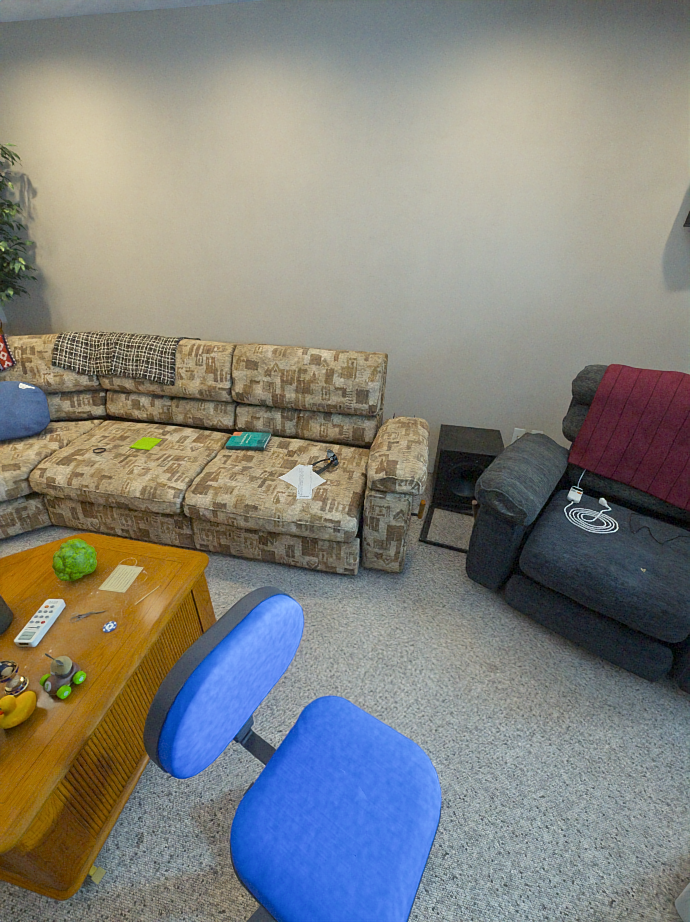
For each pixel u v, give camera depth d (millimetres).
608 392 1744
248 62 1967
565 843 1193
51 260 2719
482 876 1130
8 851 895
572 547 1593
